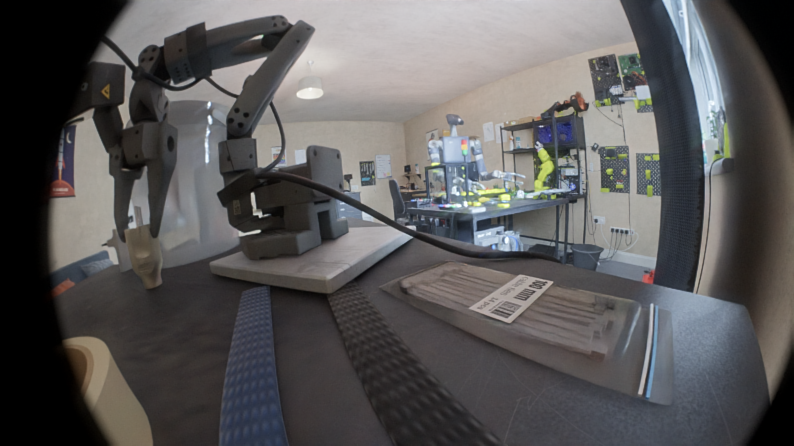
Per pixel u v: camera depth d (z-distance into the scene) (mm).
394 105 4231
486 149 3707
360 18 1565
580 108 2124
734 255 186
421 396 57
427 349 81
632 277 1854
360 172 5186
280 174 143
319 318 105
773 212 73
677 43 140
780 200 59
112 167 85
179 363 58
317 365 72
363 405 56
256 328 89
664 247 191
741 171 158
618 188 2172
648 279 1205
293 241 167
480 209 1328
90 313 62
